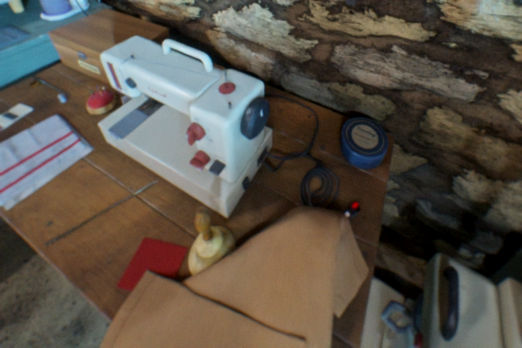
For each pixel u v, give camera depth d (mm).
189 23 1004
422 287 1019
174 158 556
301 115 769
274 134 708
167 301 410
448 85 649
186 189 554
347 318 425
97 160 614
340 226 478
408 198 922
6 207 519
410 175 875
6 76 817
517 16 521
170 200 553
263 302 414
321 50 791
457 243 921
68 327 869
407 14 627
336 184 607
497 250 828
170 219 526
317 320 398
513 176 694
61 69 858
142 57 548
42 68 897
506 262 846
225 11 901
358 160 630
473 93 633
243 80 511
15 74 835
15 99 744
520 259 715
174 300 410
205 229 412
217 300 416
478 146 697
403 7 629
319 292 415
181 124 628
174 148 575
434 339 501
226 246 475
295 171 626
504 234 813
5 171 570
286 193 582
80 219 513
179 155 562
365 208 568
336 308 427
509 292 539
